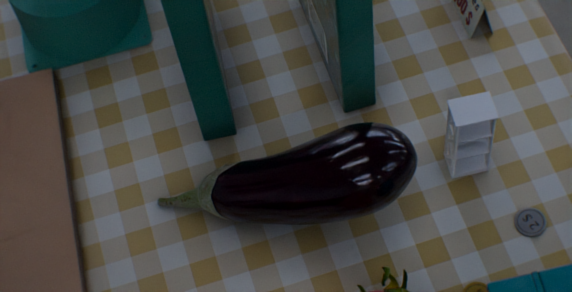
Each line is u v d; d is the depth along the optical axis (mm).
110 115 976
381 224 891
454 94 953
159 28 1025
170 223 910
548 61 963
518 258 863
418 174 913
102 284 885
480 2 953
